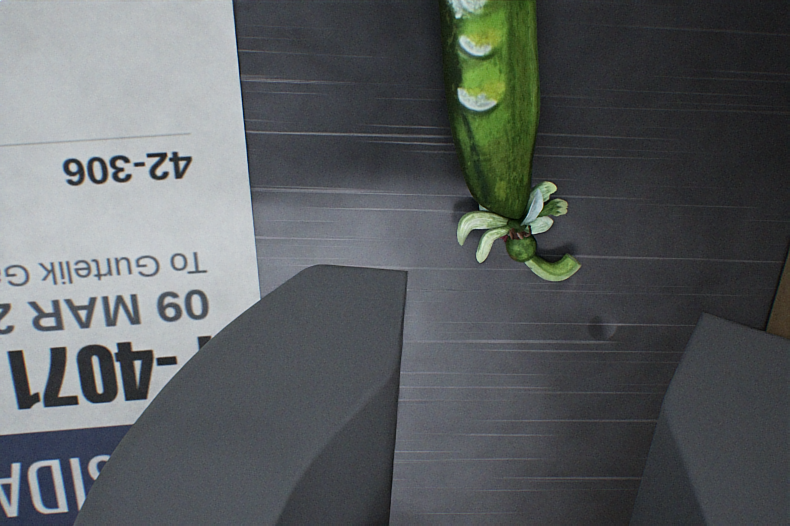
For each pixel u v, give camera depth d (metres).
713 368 0.128
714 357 0.130
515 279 0.242
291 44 0.217
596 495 0.266
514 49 0.212
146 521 0.099
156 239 0.229
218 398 0.114
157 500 0.101
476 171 0.222
